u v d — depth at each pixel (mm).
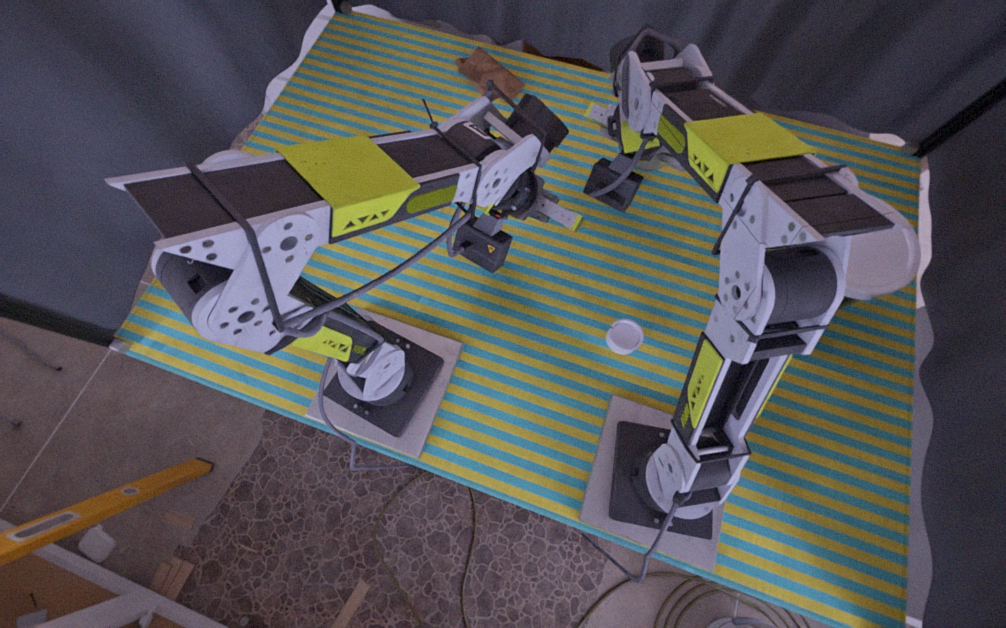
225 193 245
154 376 1556
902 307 710
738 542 596
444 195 346
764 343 331
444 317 713
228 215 234
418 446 628
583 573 1329
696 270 737
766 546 594
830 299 295
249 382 680
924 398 990
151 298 731
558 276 736
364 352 454
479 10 882
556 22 837
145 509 1407
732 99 379
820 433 644
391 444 629
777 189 282
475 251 522
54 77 537
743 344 325
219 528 1384
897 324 700
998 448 540
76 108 572
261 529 1382
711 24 751
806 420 651
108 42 581
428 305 721
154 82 657
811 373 675
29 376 1562
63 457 1465
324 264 749
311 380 680
